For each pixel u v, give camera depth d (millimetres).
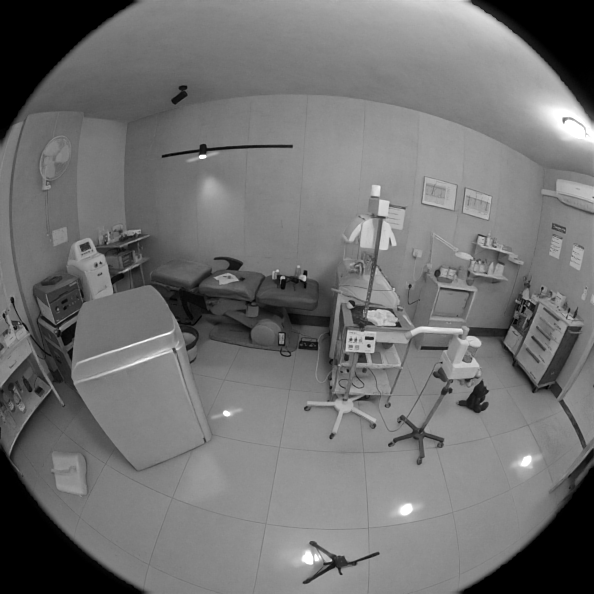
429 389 2034
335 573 626
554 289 1904
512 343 2367
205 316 3054
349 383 1665
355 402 1920
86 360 743
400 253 2585
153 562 463
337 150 2199
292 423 1696
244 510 1009
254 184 2411
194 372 2094
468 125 1793
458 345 1107
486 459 1205
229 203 2512
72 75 448
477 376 2069
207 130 2166
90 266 1450
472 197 2201
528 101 707
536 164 1806
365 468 1332
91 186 1868
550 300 1859
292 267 2764
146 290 1417
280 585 539
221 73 1375
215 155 2291
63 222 1487
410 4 360
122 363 881
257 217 2559
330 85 1677
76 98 829
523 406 1606
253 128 2150
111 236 2242
